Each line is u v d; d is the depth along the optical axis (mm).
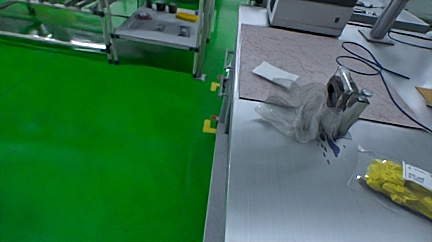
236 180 358
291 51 719
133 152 1418
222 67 2291
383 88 617
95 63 2078
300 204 341
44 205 1127
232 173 367
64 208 1128
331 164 405
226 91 1300
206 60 2356
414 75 705
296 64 659
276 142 428
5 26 2380
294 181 370
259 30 815
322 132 464
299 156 410
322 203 347
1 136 1389
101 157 1364
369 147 448
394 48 851
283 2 805
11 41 2183
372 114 524
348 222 329
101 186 1233
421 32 1062
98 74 1962
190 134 1583
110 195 1202
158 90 1899
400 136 484
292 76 582
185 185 1296
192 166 1394
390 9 823
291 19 838
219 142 1345
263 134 439
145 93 1850
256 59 652
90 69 2002
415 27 1051
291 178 373
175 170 1359
